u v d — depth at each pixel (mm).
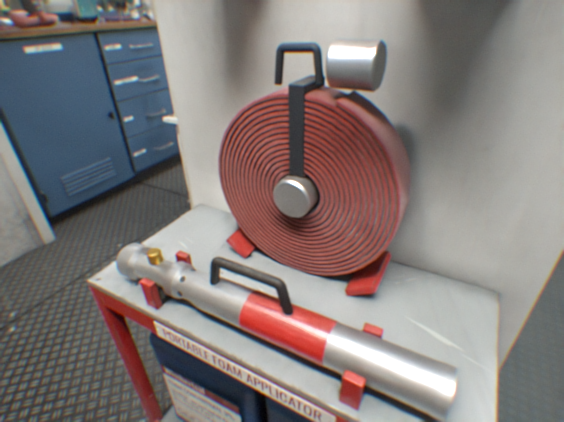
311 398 404
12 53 1329
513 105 417
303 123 445
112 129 1781
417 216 549
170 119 888
